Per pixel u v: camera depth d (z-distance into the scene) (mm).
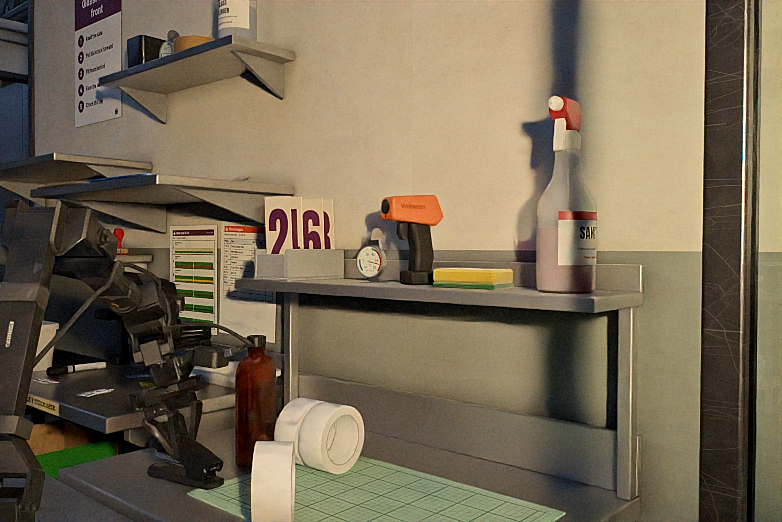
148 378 1579
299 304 1533
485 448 1174
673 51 996
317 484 1043
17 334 700
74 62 2234
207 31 1750
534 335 1149
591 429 1048
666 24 1003
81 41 2195
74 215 769
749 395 491
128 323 1022
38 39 2412
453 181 1254
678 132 993
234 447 1243
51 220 745
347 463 1103
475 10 1219
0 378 684
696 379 981
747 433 488
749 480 495
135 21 1981
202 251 1771
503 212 1186
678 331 996
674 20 995
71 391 1433
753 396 500
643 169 1027
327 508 947
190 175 1807
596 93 1074
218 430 1428
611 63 1057
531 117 1148
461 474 1100
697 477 981
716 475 491
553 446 1090
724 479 488
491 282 1040
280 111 1568
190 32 1800
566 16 1105
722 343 488
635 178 1035
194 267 1795
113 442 1869
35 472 655
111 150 2081
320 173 1484
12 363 689
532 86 1147
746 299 481
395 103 1343
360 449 1129
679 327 995
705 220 495
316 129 1490
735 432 483
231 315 1693
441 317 1275
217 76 1675
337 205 1451
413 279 1152
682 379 993
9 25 4232
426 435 1257
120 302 965
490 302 983
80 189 1480
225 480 1067
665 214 1007
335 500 977
